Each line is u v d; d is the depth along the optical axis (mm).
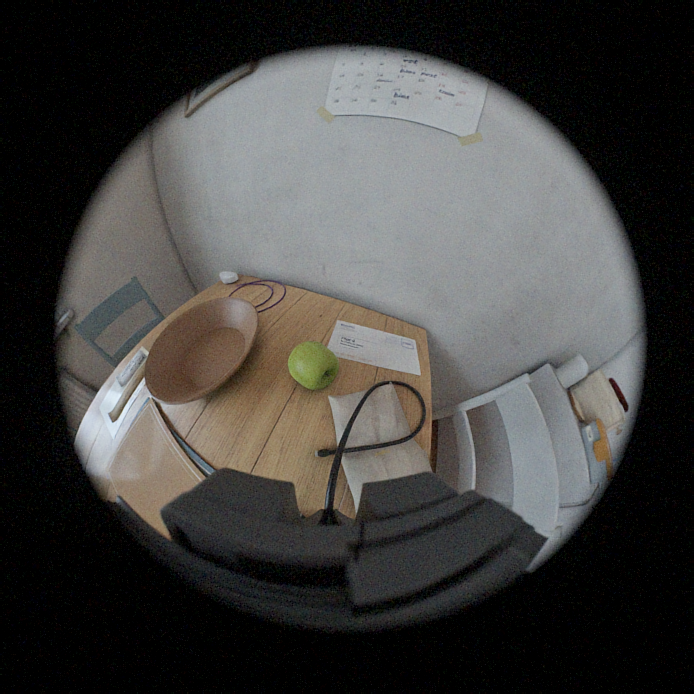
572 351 199
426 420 217
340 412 184
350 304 408
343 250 321
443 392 656
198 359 197
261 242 350
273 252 370
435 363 515
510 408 197
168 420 116
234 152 137
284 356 257
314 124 106
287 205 257
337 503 119
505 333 312
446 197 169
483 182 117
